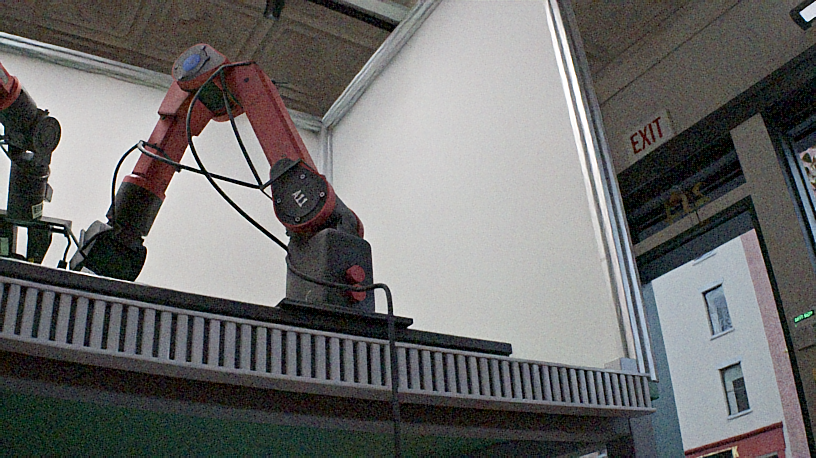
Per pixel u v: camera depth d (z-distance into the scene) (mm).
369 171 1600
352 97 1744
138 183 805
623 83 4116
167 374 500
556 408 672
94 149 1483
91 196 1435
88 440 839
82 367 481
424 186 1371
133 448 886
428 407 631
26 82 1448
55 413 709
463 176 1258
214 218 1582
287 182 702
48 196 1018
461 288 1197
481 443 949
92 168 1462
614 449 773
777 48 3225
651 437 774
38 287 448
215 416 556
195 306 555
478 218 1193
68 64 1519
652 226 4453
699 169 3693
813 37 3045
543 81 1107
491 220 1160
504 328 1076
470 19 1343
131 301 483
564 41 1030
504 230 1124
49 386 468
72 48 3642
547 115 1083
